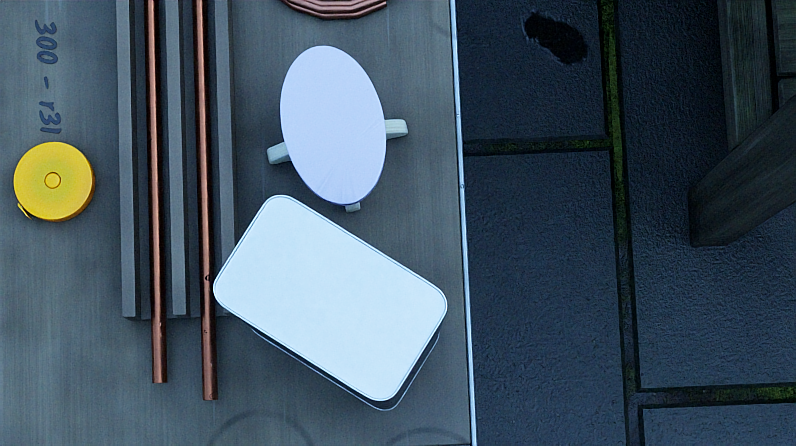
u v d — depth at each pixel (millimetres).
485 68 1930
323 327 819
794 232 1900
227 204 1008
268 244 825
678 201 1906
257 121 1046
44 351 1026
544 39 1934
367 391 815
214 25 1047
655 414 1872
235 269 823
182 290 1001
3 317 1029
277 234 826
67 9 1057
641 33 1935
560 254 1898
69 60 1052
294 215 827
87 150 1044
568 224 1903
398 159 1042
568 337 1885
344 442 1017
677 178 1910
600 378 1878
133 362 1025
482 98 1925
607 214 1904
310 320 820
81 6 1057
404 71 1050
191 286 1023
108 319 1029
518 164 1913
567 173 1911
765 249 1898
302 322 820
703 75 1927
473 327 1887
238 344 1026
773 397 1879
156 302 1013
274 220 827
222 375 1024
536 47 1933
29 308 1030
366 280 822
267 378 1023
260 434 1018
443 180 1040
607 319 1887
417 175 1040
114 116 1047
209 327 1010
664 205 1906
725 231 1767
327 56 992
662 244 1899
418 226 1036
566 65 1930
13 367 1025
